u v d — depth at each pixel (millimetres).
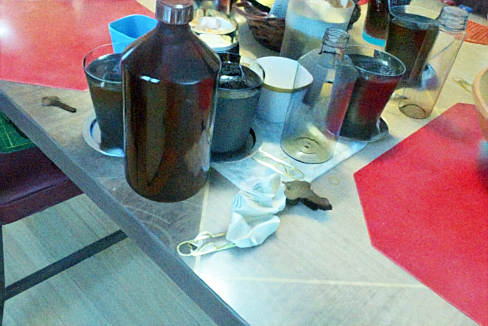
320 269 477
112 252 1383
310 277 467
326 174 595
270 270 467
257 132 624
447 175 624
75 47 750
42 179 937
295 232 511
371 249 507
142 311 1249
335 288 461
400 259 498
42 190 933
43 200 952
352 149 637
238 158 577
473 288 481
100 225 1455
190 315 1269
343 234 518
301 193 532
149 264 1368
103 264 1347
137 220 497
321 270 476
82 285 1285
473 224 556
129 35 641
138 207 508
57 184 951
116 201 515
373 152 645
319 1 648
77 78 682
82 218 1466
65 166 577
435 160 646
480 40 1012
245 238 472
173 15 407
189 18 416
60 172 958
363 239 517
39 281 1083
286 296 446
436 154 658
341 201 560
